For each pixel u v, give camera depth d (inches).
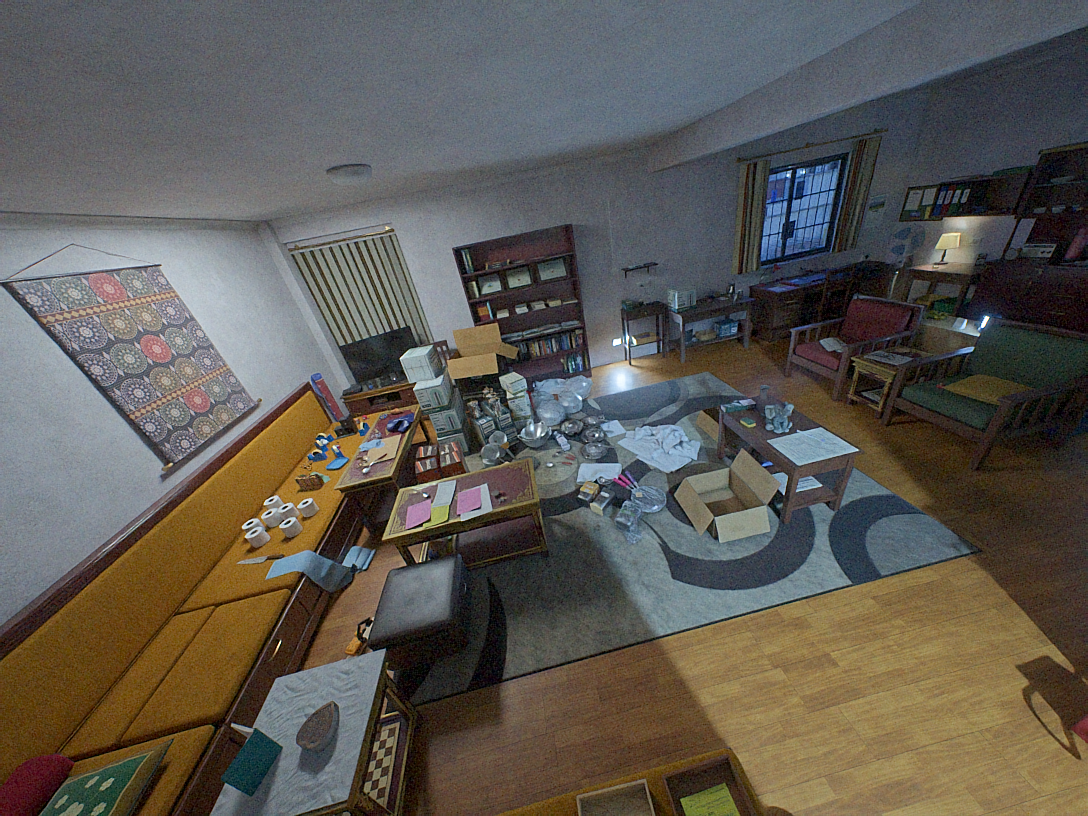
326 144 72.50
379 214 166.71
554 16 42.82
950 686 64.46
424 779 65.95
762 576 87.27
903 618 74.78
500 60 51.20
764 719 64.80
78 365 84.04
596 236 186.20
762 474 98.46
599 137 123.08
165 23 31.83
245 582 92.92
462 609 81.15
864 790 55.77
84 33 31.27
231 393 123.05
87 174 63.87
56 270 84.30
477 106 68.01
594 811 46.66
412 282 183.63
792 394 155.19
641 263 196.37
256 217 146.30
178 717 66.68
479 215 173.30
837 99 80.18
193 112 48.70
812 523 97.64
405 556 94.37
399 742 67.69
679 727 65.86
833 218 208.45
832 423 133.46
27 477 71.82
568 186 173.60
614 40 52.33
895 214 206.60
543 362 213.60
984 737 58.49
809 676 69.05
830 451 90.49
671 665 74.59
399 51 43.56
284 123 58.10
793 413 107.16
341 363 194.56
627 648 78.86
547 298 196.27
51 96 39.30
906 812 53.33
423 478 123.45
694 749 62.98
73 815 52.97
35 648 64.94
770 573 87.57
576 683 74.79
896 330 136.98
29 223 80.90
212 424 113.06
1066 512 88.58
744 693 68.50
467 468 139.69
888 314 138.61
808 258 210.09
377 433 136.16
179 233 119.12
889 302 141.56
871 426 128.22
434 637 75.21
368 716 55.42
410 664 78.07
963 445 112.98
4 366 72.34
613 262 193.31
